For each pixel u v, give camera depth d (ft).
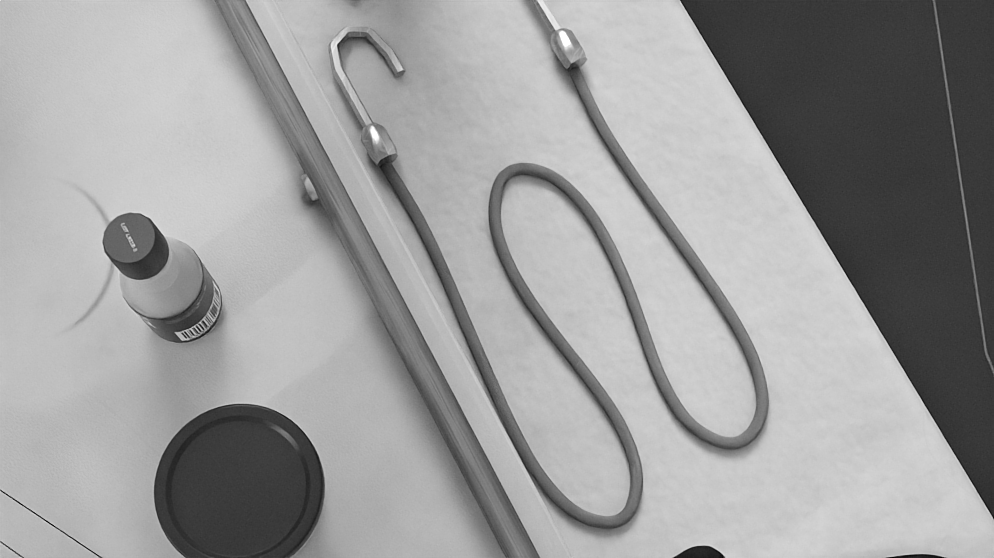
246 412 2.003
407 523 2.100
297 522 1.971
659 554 2.320
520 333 2.405
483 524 2.101
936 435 2.375
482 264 2.433
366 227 2.207
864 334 2.410
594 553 2.320
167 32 2.281
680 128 2.494
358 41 2.527
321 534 2.095
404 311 2.104
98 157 2.230
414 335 2.094
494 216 2.433
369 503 2.107
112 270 2.187
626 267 2.434
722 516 2.335
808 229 2.456
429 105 2.500
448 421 2.064
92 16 2.286
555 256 2.437
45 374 2.148
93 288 2.180
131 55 2.271
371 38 2.511
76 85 2.258
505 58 2.522
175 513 1.975
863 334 2.410
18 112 2.247
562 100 2.504
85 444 2.124
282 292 2.181
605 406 2.359
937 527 2.334
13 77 2.260
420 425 2.135
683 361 2.396
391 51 2.504
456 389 2.148
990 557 2.323
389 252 2.198
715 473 2.352
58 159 2.229
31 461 2.117
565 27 2.537
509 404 2.376
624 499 2.341
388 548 2.091
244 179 2.224
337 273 2.189
